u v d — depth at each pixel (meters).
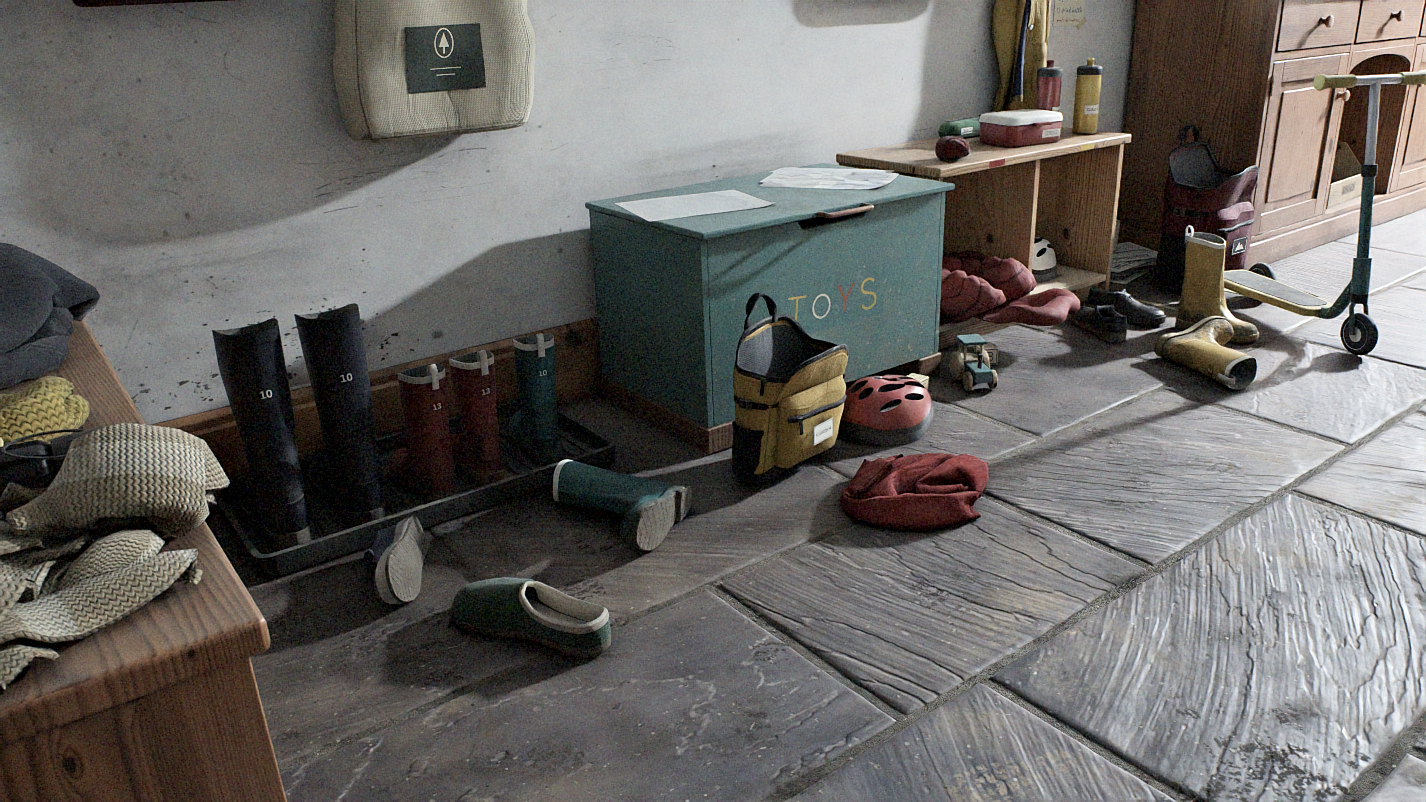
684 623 1.539
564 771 1.254
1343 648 1.416
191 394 1.891
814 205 2.104
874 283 2.241
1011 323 2.779
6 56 1.579
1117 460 1.995
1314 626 1.468
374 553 1.658
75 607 0.713
